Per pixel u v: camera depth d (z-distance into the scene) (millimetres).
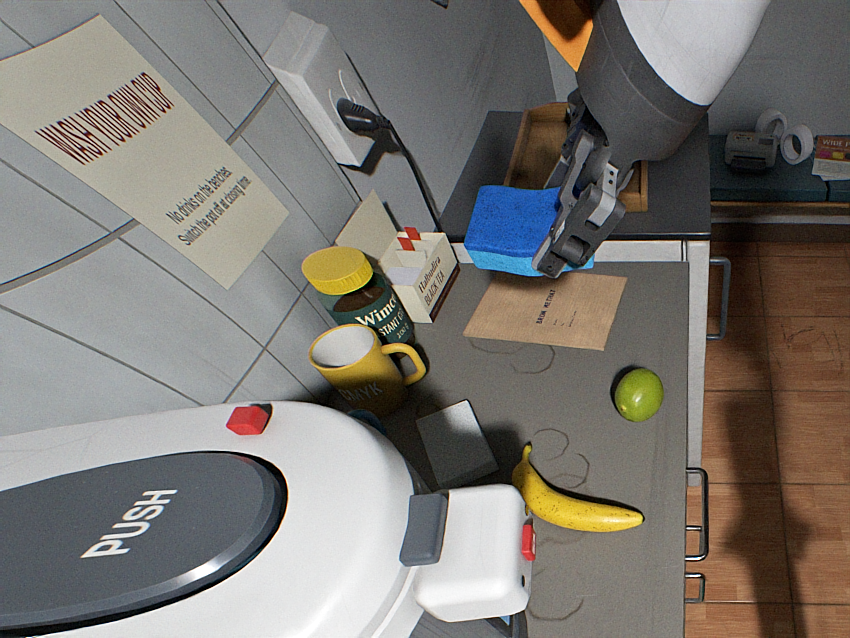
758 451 1657
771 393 1788
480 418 643
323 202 666
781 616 1368
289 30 687
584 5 266
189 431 288
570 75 1741
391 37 878
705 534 659
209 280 529
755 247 2236
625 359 695
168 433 287
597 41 266
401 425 639
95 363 460
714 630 1350
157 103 537
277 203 605
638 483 589
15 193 457
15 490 256
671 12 243
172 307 501
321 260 599
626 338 716
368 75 805
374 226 702
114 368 467
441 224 864
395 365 636
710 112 1819
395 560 268
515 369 687
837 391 1789
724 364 1865
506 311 743
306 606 235
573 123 345
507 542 296
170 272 505
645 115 279
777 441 1678
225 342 533
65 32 510
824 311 2009
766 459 1640
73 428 290
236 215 562
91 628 230
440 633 328
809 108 1805
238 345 544
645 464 603
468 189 923
